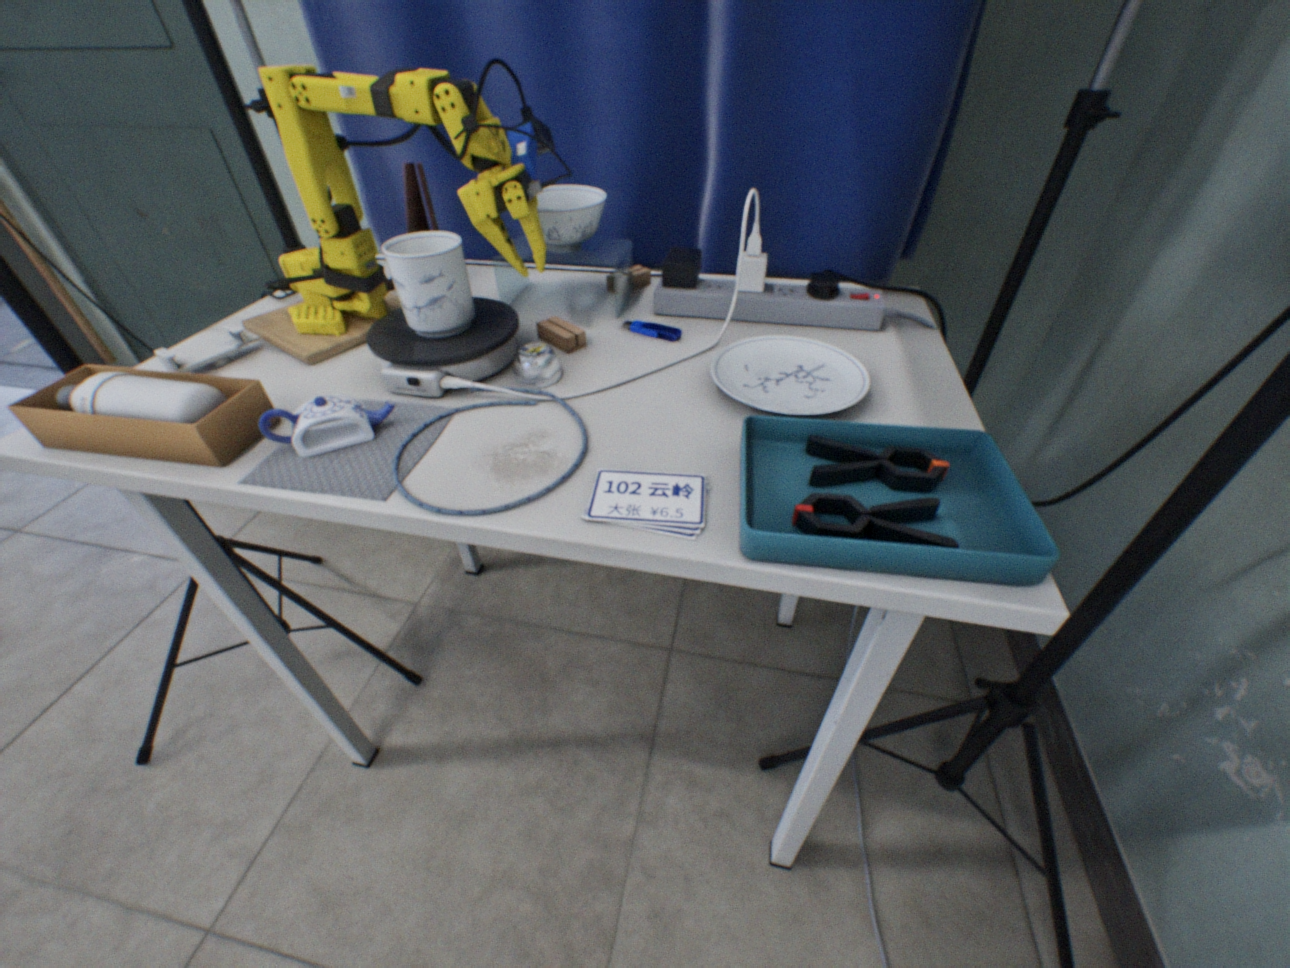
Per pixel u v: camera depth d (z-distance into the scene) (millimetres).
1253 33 733
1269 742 598
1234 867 619
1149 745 758
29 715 1061
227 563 650
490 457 470
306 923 809
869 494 422
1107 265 982
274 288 655
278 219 735
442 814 918
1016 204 1022
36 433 478
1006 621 353
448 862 865
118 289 1641
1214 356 731
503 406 532
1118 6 834
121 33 1171
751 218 832
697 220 896
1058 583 1010
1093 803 844
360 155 918
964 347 1211
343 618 1224
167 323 1684
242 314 712
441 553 1369
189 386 460
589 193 682
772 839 882
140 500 553
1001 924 796
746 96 733
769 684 1087
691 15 717
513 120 832
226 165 1313
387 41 785
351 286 603
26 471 495
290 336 630
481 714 1049
